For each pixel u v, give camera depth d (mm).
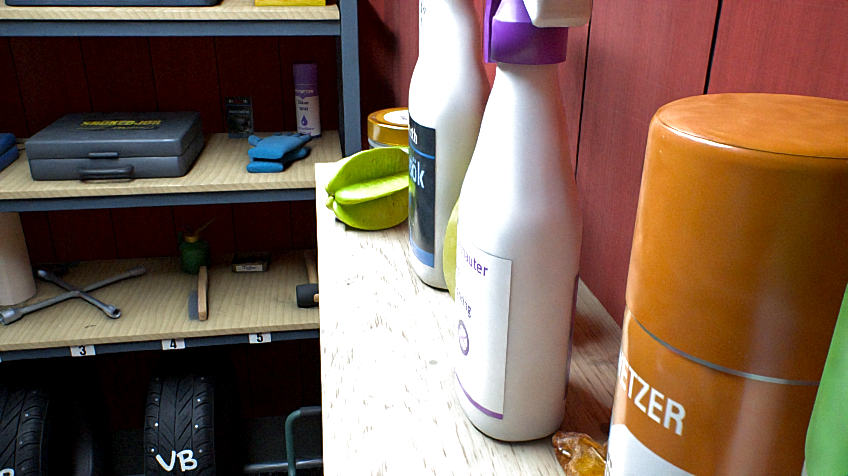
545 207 320
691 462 178
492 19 320
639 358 185
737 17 330
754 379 164
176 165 1589
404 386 413
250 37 1905
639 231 182
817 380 160
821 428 78
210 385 1861
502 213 322
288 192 1609
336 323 479
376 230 633
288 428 1751
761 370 161
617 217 473
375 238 616
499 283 332
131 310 1782
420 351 448
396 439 369
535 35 306
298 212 2110
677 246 166
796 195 146
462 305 366
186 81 1923
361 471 347
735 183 151
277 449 2420
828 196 144
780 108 177
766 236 151
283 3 1548
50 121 1911
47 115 1905
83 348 1675
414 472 347
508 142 321
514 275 328
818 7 278
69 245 2046
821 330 155
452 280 469
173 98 1935
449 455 358
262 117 1989
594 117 504
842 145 145
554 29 308
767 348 159
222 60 1917
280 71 1951
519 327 338
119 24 1427
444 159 483
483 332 348
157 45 1879
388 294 519
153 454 1757
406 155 647
